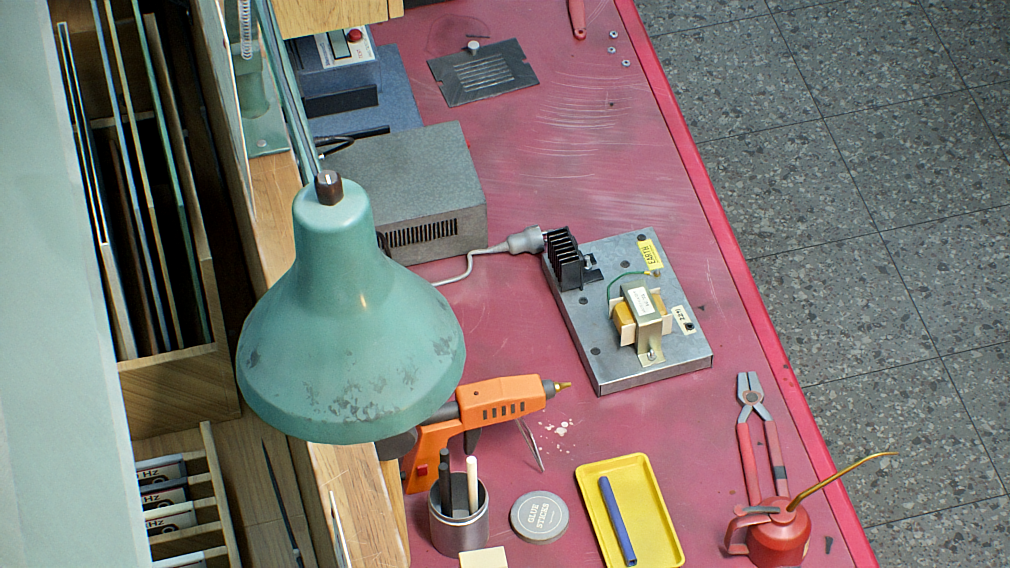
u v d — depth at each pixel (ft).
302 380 4.335
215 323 6.824
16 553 2.625
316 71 9.229
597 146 9.307
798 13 13.869
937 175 12.997
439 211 8.647
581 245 8.832
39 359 2.905
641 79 9.564
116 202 7.798
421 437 7.889
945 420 11.853
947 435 11.789
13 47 3.350
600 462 8.204
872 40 13.721
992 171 13.022
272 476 7.095
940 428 11.818
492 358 8.577
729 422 8.393
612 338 8.530
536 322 8.694
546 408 8.425
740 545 7.979
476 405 7.825
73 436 2.872
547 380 7.944
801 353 12.134
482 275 8.845
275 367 4.363
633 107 9.456
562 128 9.371
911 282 12.469
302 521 6.994
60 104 3.364
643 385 8.501
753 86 13.451
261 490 7.068
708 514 8.124
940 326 12.267
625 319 8.395
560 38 9.722
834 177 12.977
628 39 9.723
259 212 5.998
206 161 7.982
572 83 9.544
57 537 2.708
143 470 6.840
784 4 13.920
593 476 8.214
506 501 8.150
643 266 8.765
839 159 13.070
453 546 7.917
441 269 8.863
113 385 3.024
